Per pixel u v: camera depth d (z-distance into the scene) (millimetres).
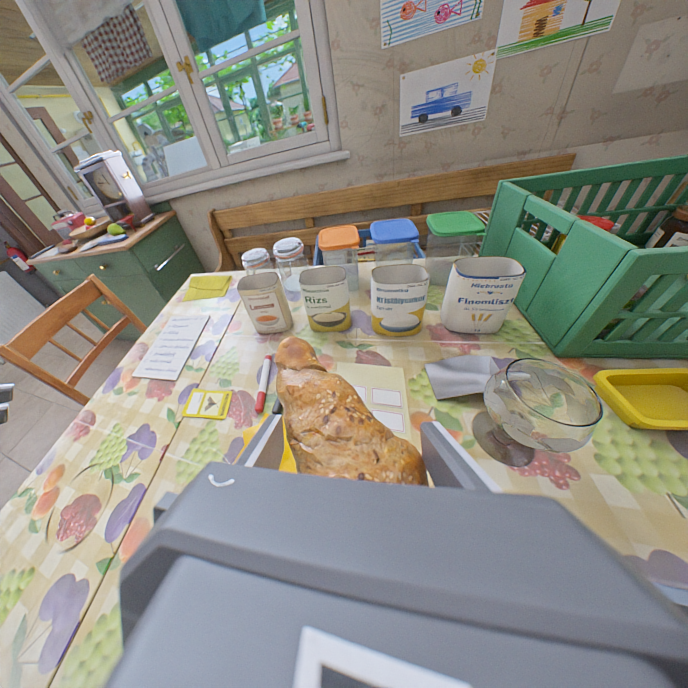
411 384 382
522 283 410
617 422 264
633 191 397
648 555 185
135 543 298
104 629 238
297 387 122
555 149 755
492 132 779
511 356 368
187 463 371
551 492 237
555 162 745
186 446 394
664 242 388
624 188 762
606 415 273
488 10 607
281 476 60
